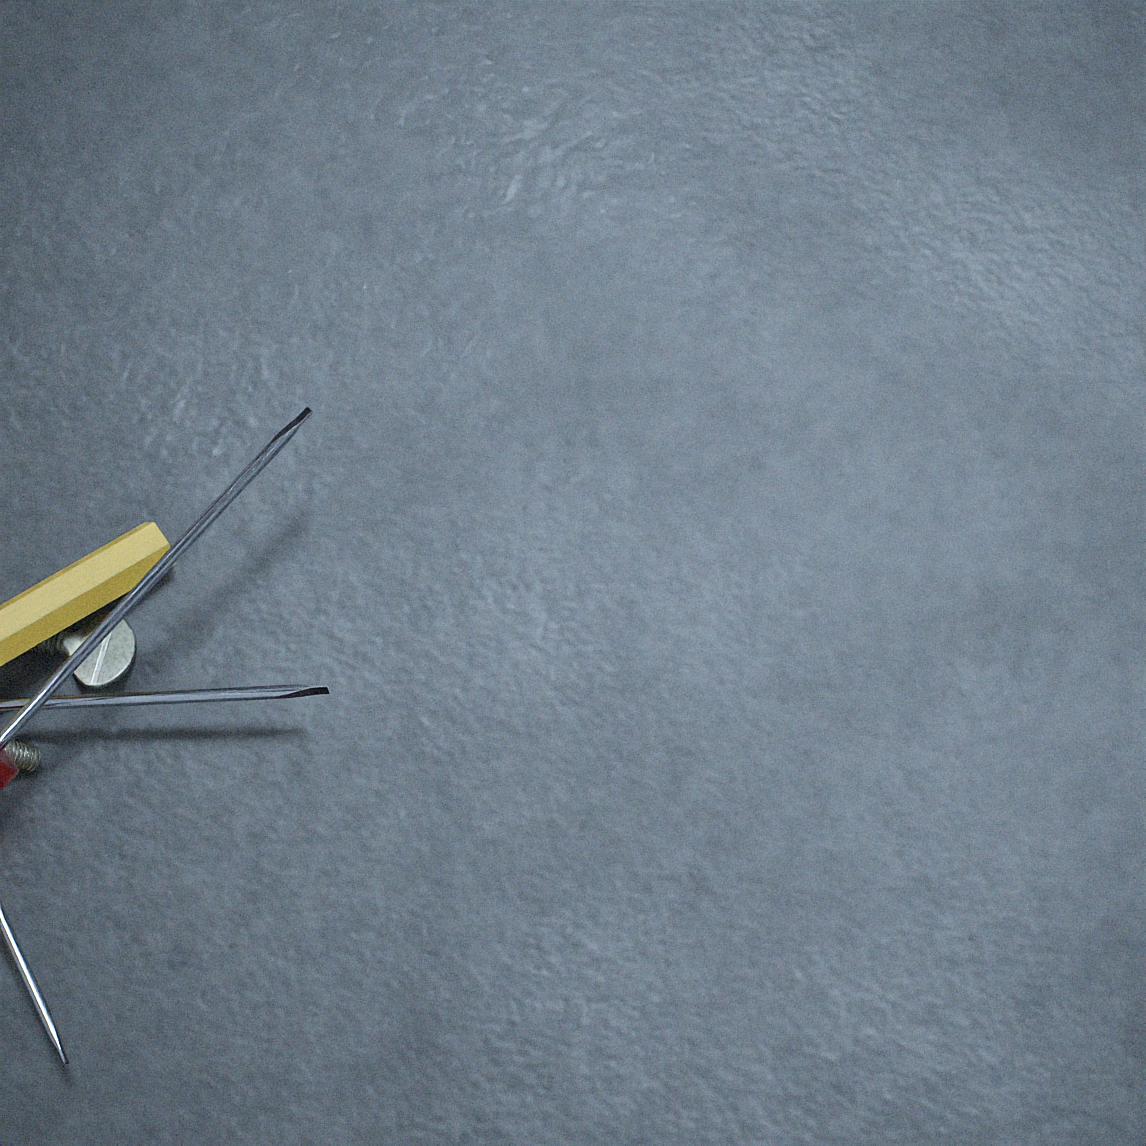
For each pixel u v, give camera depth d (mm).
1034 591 492
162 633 497
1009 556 495
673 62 537
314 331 519
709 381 510
